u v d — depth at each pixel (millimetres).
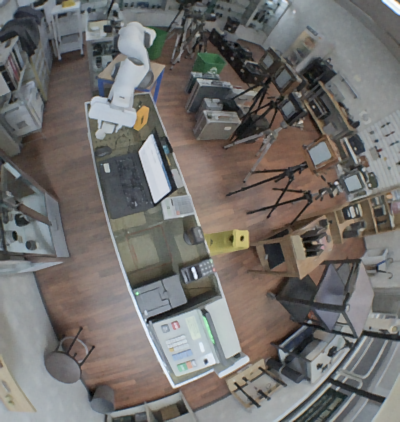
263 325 1952
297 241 1236
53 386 847
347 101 2342
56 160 1693
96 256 1649
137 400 1411
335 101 2332
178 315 734
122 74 507
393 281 1784
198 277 883
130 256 866
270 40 3138
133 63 484
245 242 1037
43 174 1629
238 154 2306
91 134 923
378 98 1669
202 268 894
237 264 2005
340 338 1398
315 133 3078
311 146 1147
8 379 405
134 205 897
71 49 1784
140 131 1002
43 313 1294
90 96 1931
